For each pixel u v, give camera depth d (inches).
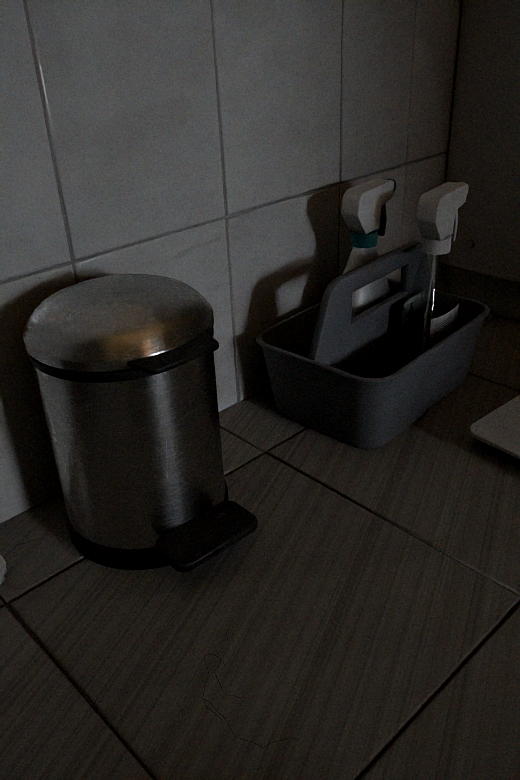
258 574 25.65
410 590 24.65
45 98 24.02
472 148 40.66
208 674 21.95
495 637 22.73
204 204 30.44
